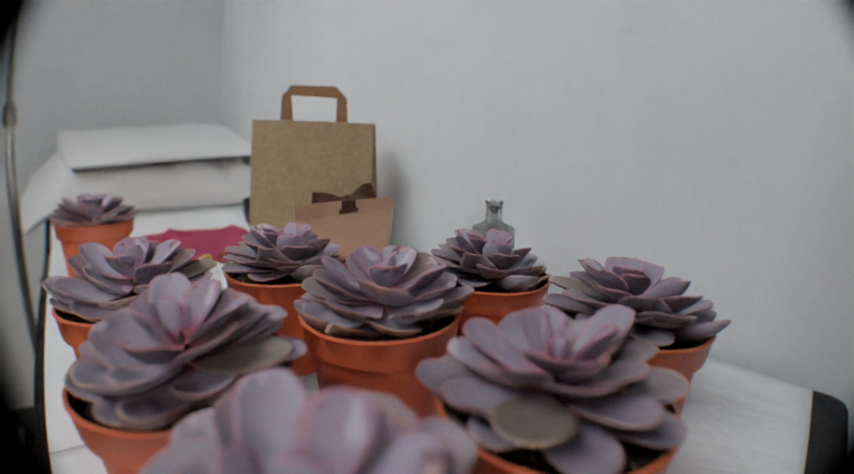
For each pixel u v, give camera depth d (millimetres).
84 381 166
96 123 1207
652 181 481
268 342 208
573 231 561
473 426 168
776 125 383
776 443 280
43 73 1070
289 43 1089
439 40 701
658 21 454
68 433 261
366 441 114
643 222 494
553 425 154
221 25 1437
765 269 404
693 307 290
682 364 248
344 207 567
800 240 378
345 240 564
